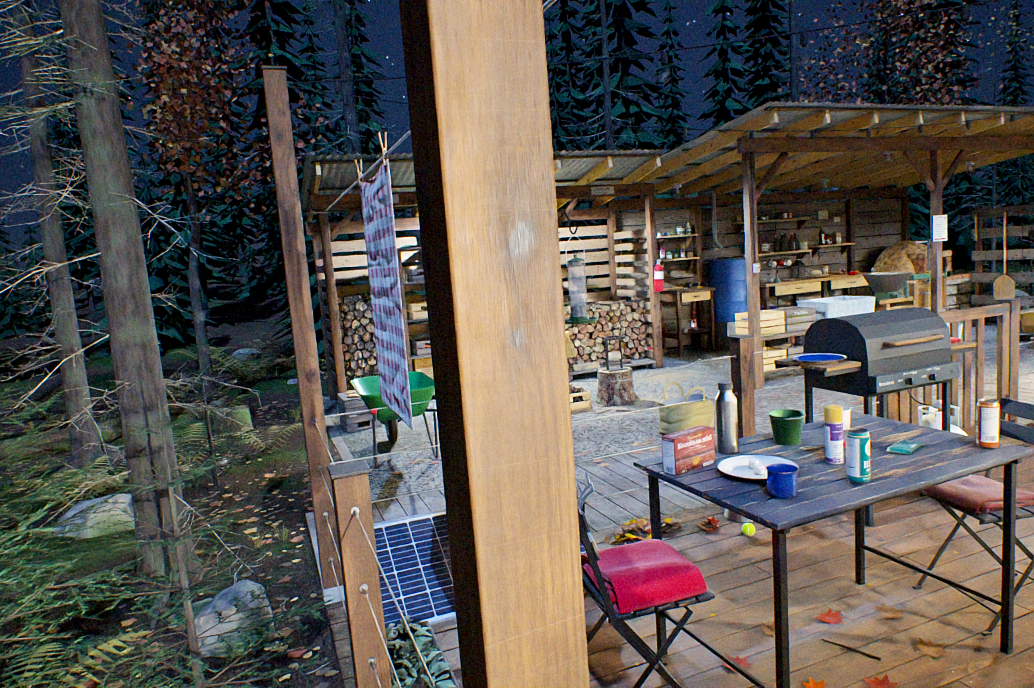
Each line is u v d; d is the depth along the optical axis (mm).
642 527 3513
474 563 538
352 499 1798
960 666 2274
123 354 3199
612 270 9190
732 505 1951
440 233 518
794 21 11794
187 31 7648
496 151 508
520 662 552
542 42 513
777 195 10081
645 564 2086
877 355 3334
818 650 2430
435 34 484
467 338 512
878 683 2219
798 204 10347
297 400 8164
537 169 521
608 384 6569
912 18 11910
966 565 2952
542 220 526
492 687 545
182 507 3410
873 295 7882
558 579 558
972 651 2349
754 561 3151
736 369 3816
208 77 7719
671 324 9700
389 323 1852
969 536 3225
